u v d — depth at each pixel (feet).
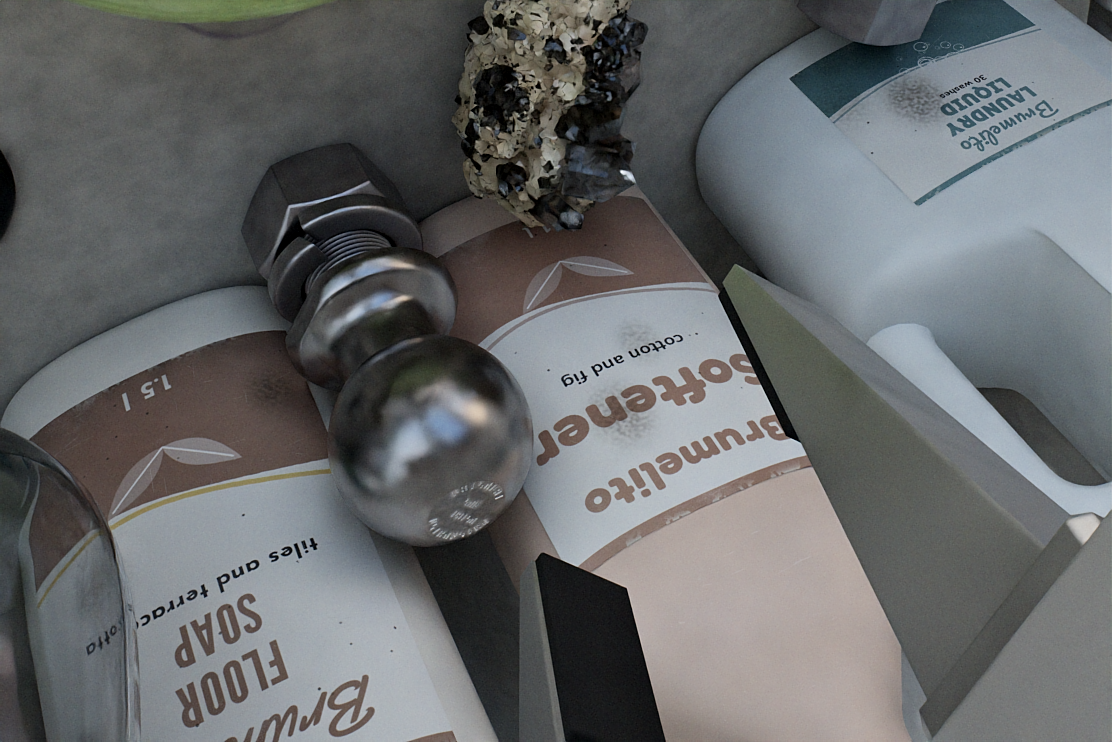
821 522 1.284
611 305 1.502
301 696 1.152
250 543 1.276
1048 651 0.260
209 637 1.205
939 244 1.498
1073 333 1.470
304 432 1.392
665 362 1.435
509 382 1.275
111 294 1.507
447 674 1.203
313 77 1.481
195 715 1.151
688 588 1.229
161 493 1.332
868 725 1.161
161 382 1.441
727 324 1.507
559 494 1.324
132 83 1.385
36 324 1.483
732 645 1.204
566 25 1.402
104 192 1.436
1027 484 0.429
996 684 0.267
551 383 1.420
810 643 1.205
